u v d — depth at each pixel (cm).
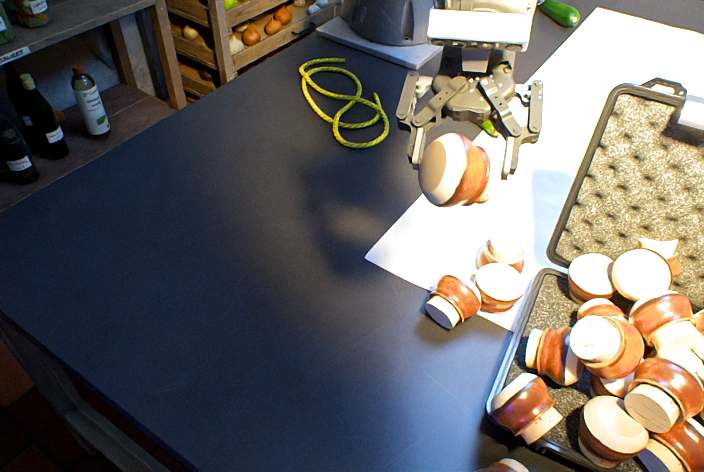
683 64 139.4
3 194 178.3
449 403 71.4
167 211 94.6
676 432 59.6
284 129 113.1
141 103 218.8
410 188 101.5
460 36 49.5
